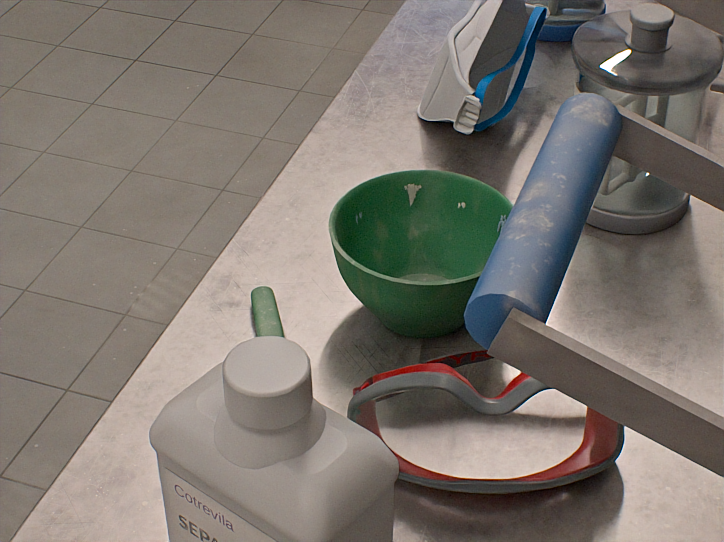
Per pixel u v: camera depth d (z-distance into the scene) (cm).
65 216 251.9
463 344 87.4
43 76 293.2
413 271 92.2
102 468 78.9
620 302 90.7
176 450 58.3
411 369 76.4
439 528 75.1
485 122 104.1
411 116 109.7
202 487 58.5
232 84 290.1
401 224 91.9
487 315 32.4
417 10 124.4
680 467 78.7
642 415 32.1
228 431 56.6
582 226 35.5
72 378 216.5
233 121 278.2
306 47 303.0
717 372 85.2
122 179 261.5
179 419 58.4
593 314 89.7
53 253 242.8
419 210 91.8
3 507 194.9
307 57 299.3
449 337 88.0
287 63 297.2
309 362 55.8
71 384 215.4
